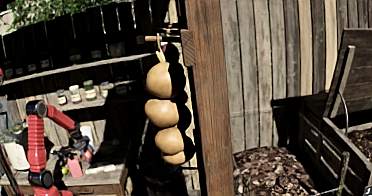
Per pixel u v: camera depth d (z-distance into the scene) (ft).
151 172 6.173
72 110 6.868
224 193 1.697
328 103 5.706
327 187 5.989
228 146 1.576
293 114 7.491
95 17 6.199
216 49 1.379
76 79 6.698
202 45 1.366
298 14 6.563
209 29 1.341
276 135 7.683
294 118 7.537
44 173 4.180
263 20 6.535
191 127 7.393
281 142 7.780
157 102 1.775
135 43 6.516
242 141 7.661
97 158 6.352
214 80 1.434
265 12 6.468
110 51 6.054
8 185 5.493
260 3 6.382
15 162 5.480
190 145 1.980
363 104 5.892
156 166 6.294
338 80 5.287
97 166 5.841
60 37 6.312
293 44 6.795
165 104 1.770
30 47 6.266
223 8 6.378
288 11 6.487
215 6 1.303
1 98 6.661
